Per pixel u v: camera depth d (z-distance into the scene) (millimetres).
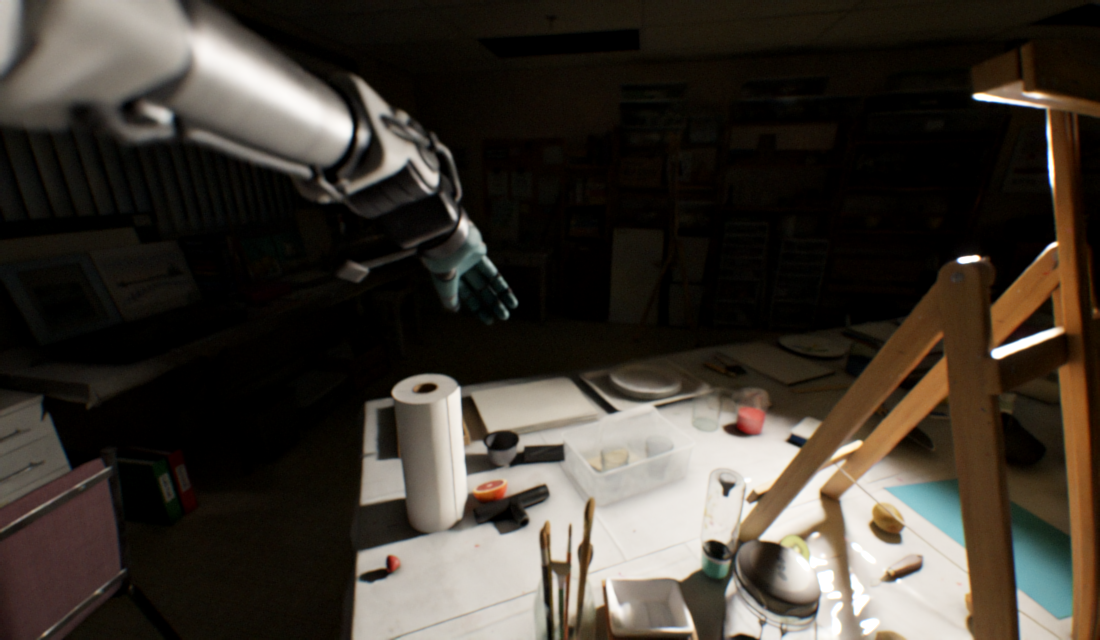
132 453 1806
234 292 2274
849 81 3602
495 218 4534
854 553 791
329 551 1664
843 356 1641
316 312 3247
